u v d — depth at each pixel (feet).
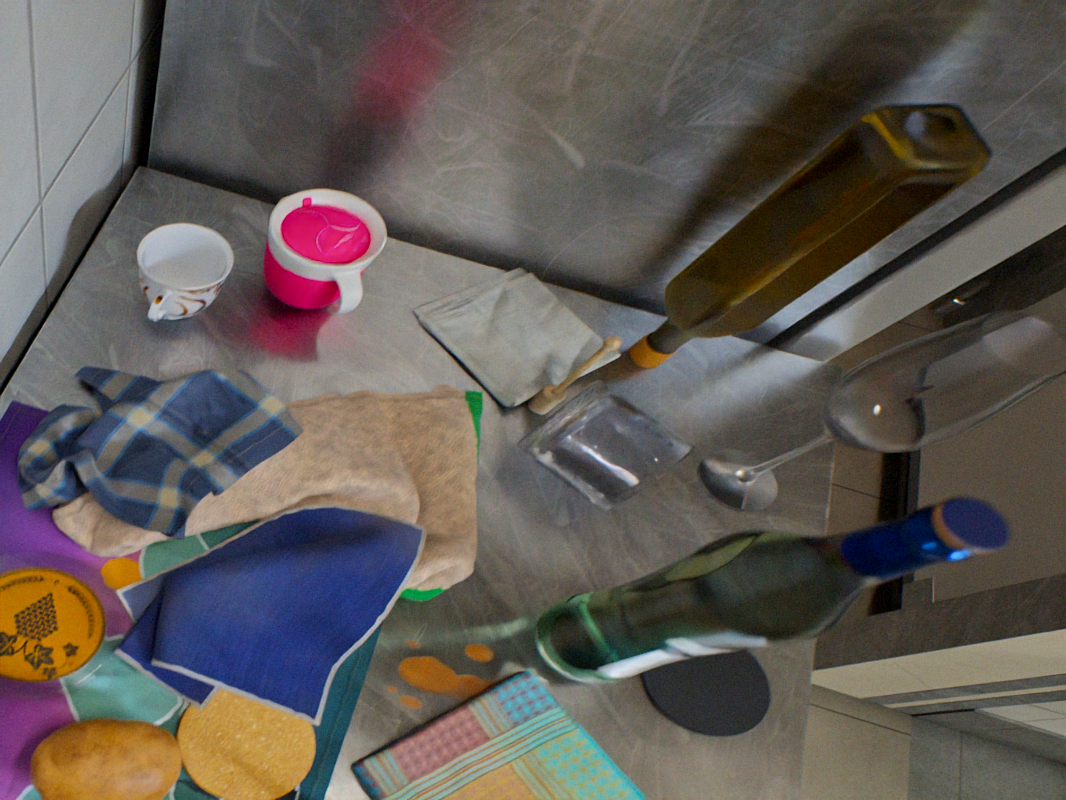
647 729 2.005
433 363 2.382
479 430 2.244
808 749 5.025
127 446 2.126
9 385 2.263
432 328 2.413
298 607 1.942
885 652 4.566
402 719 1.975
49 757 1.694
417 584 2.040
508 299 2.473
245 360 2.344
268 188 2.579
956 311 6.317
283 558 1.889
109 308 2.383
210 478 2.021
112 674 1.969
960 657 4.282
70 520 2.034
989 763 5.065
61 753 1.689
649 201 2.201
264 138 2.404
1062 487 4.320
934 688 4.714
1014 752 5.102
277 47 2.123
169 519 1.972
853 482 5.790
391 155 2.321
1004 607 4.032
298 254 2.185
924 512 1.201
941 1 1.595
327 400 2.195
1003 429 4.801
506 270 2.587
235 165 2.534
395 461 2.073
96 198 2.557
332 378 2.340
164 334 2.361
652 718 2.016
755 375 2.440
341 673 2.006
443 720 1.929
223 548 2.087
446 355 2.396
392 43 2.017
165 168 2.636
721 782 1.966
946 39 1.651
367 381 2.343
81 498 2.078
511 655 2.055
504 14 1.871
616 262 2.424
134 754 1.711
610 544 2.193
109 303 2.390
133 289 2.415
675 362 2.440
